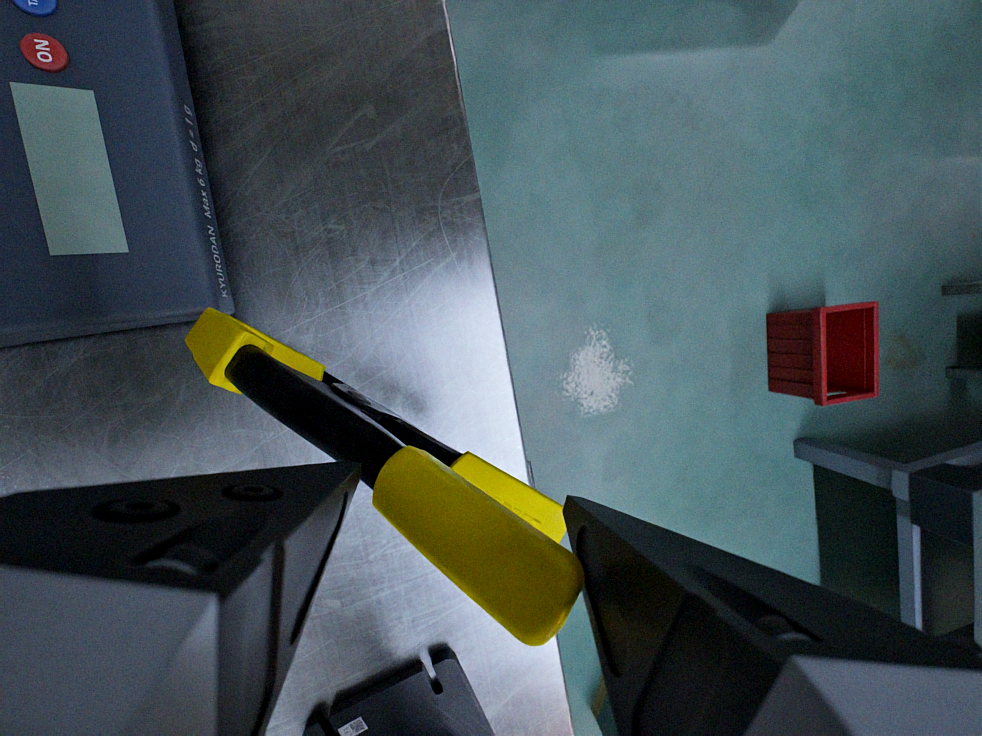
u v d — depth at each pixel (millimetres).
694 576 61
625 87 1173
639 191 1209
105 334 270
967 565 1577
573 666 1319
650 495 1308
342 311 294
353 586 314
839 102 1294
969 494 913
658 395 1280
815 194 1309
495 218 1146
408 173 293
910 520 1048
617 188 1197
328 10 275
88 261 213
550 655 348
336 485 74
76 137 209
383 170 290
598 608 77
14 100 196
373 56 282
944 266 1424
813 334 1151
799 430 1381
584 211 1186
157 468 283
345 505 85
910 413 1457
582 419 1245
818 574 1453
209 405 285
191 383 282
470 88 1103
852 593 1489
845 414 1408
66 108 206
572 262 1194
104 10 213
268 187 279
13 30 195
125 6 218
